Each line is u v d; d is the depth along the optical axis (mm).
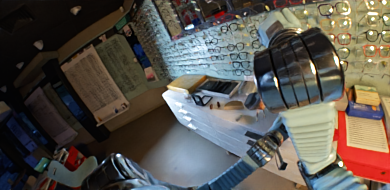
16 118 1564
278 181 709
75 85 2094
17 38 650
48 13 826
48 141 1947
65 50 1898
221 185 285
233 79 1077
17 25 527
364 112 226
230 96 914
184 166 1279
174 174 1217
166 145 1711
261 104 558
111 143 2265
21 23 566
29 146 1812
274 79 78
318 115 75
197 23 1103
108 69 2275
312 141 95
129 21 1756
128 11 1813
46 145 1938
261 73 87
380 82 194
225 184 280
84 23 1725
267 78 82
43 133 1906
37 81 1760
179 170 1248
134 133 2316
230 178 284
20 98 1545
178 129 1947
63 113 2159
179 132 1872
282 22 157
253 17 633
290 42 74
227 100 904
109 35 2107
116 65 2350
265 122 579
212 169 1118
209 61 1178
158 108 2897
